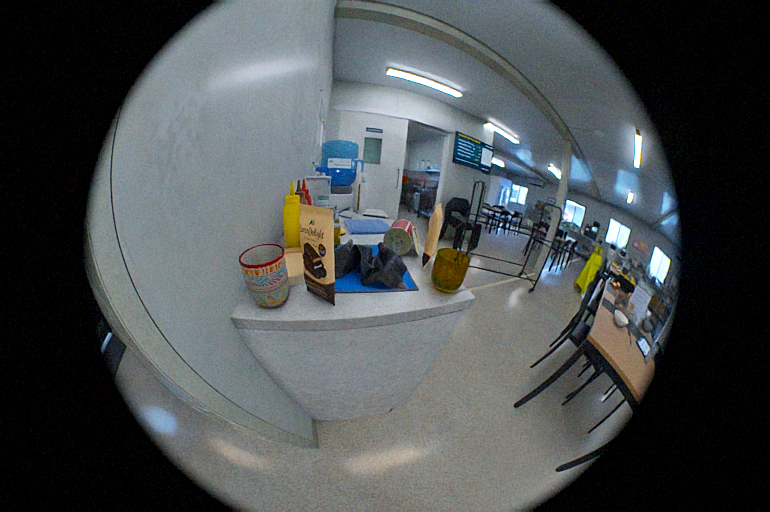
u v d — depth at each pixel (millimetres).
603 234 3016
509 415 563
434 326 360
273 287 246
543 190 5953
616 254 2218
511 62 688
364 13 431
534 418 461
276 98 327
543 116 1342
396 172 2599
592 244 3349
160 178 66
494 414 605
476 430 536
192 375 84
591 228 3400
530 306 1596
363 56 1183
